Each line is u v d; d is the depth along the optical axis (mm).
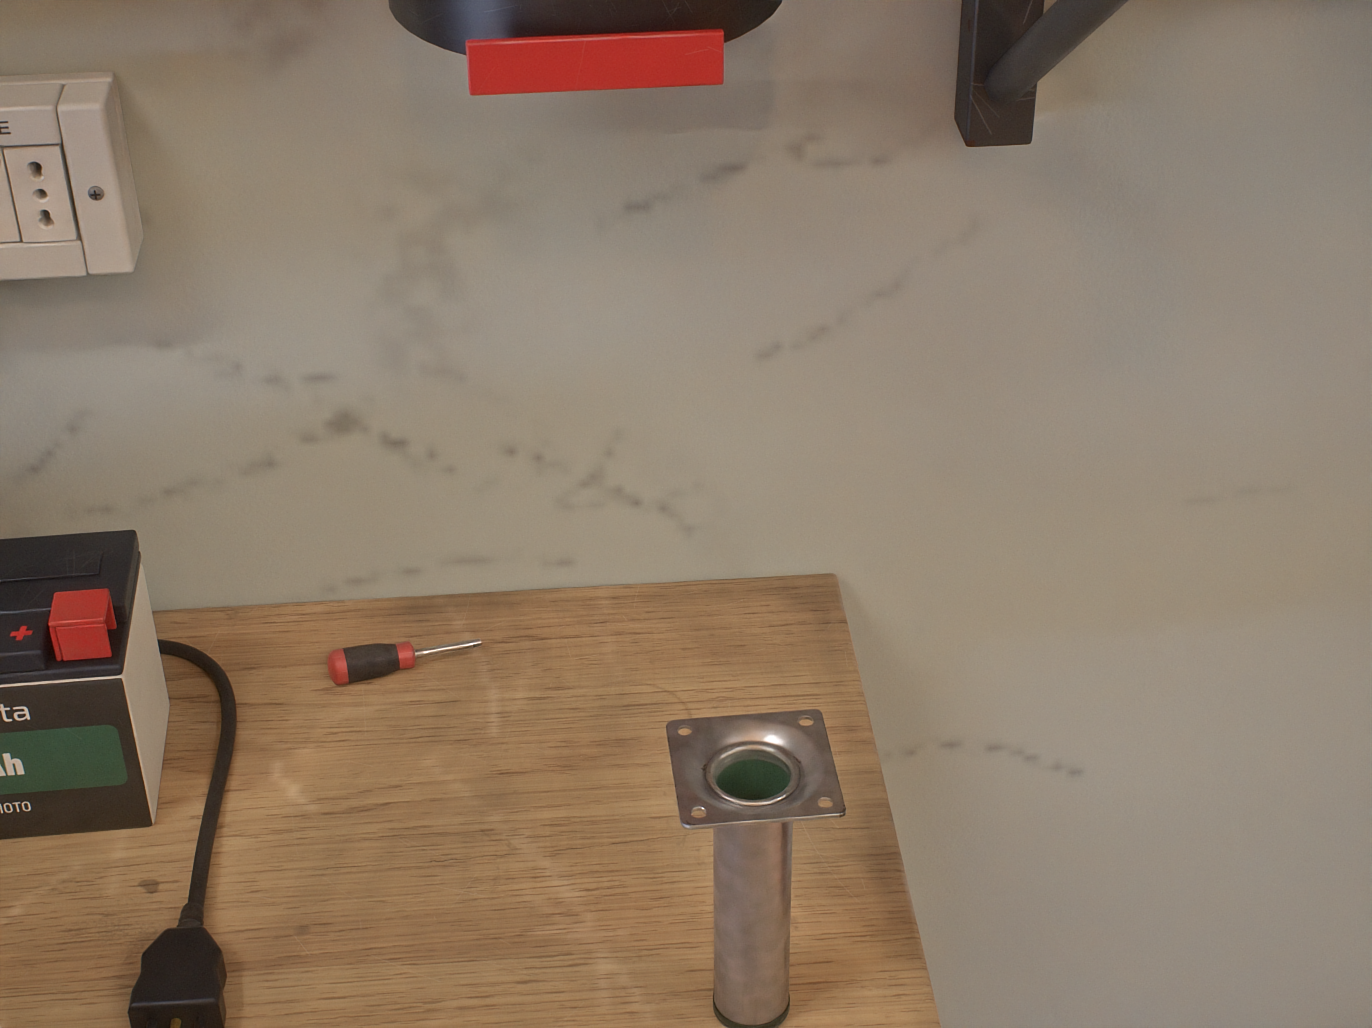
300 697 1039
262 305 1006
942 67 962
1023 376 1059
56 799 949
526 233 994
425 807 974
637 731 1015
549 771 993
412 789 984
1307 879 1275
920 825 1228
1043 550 1121
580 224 994
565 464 1069
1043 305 1036
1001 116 943
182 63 935
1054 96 974
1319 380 1072
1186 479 1102
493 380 1039
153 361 1019
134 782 948
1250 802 1236
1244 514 1117
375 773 994
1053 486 1098
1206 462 1096
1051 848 1246
